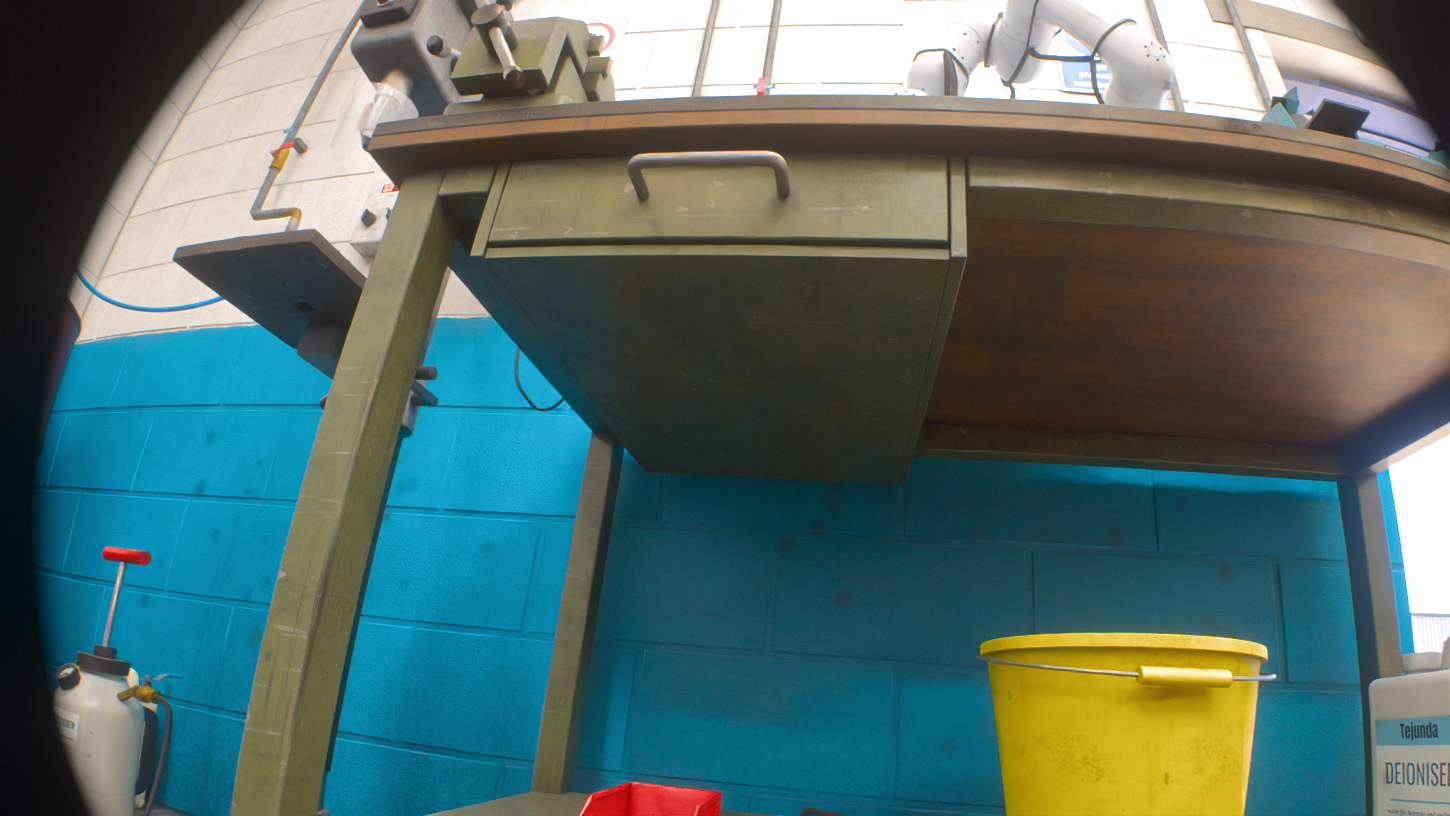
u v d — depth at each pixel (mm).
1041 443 1097
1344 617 1067
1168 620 1095
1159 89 764
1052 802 588
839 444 949
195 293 1508
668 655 1149
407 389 601
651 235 571
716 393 823
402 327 585
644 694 1134
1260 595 1092
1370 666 956
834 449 968
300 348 883
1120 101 799
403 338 588
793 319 652
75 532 1345
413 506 1273
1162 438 1082
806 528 1194
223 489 1328
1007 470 1194
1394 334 728
